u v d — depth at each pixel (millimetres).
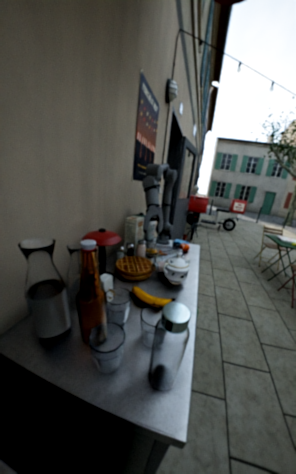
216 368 1207
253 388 1070
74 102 449
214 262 3158
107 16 457
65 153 472
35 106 344
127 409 275
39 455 533
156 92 1043
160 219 723
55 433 481
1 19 241
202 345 1401
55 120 408
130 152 887
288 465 692
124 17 534
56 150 438
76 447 474
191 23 1508
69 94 423
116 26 509
